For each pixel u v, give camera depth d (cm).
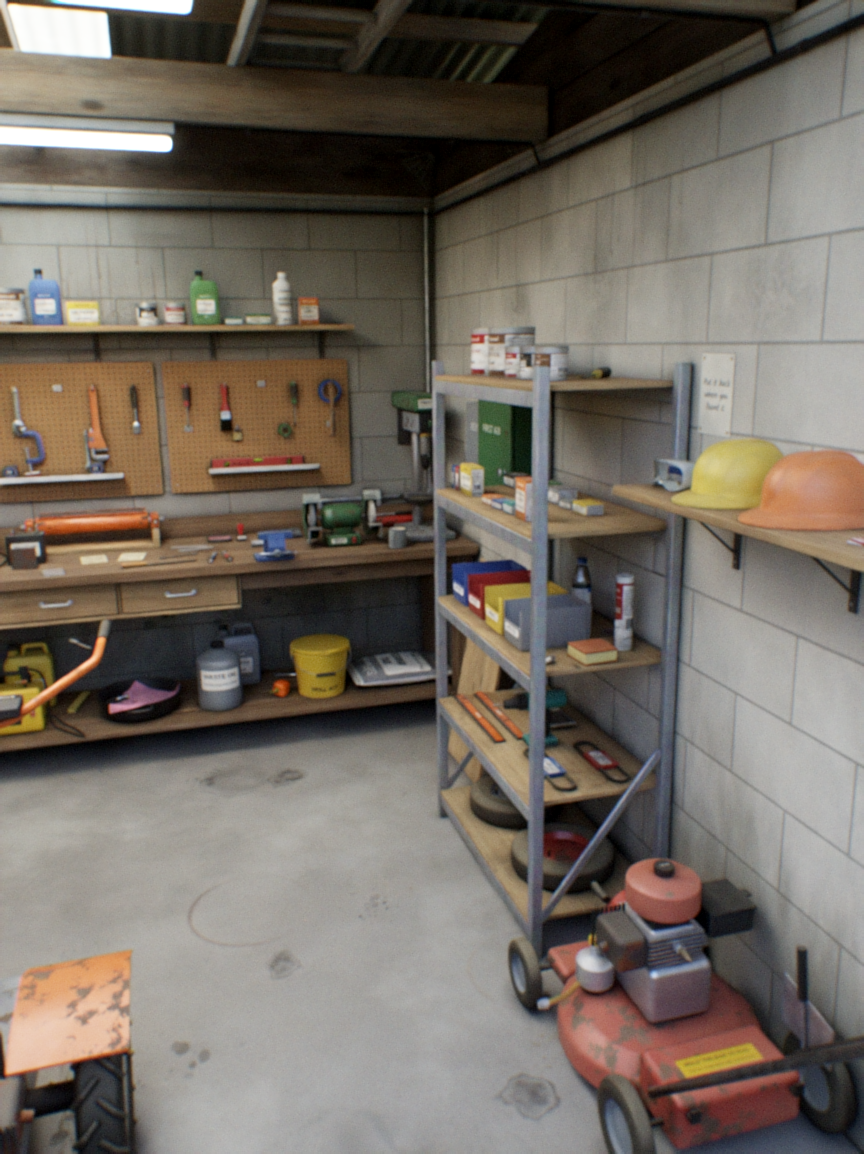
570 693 354.7
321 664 444.5
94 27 352.2
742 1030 228.5
